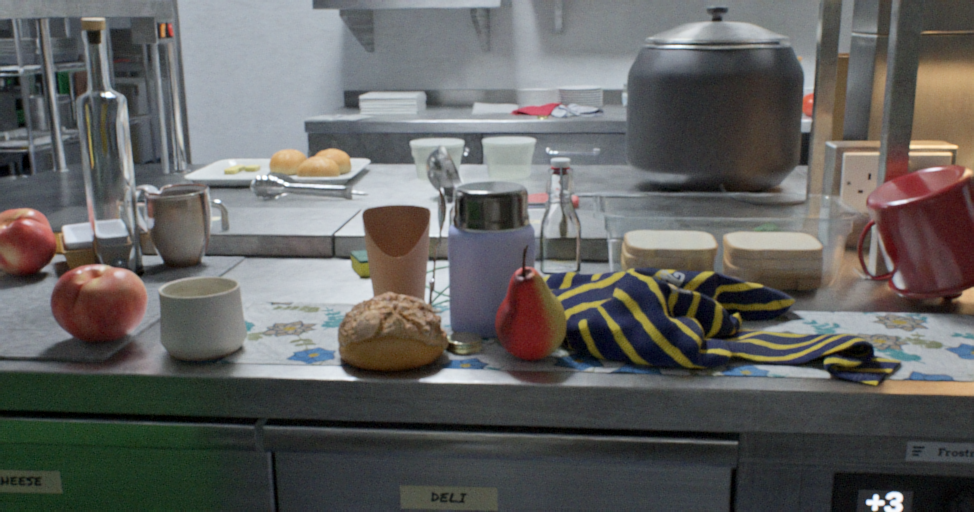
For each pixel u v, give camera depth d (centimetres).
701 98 173.9
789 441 92.8
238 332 99.1
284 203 181.0
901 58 118.1
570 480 96.2
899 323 106.8
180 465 100.3
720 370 93.4
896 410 87.9
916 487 92.3
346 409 93.5
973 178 108.6
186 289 102.6
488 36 363.9
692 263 119.8
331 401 93.5
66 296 99.4
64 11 166.4
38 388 96.4
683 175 179.1
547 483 96.5
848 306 113.5
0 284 126.2
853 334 96.0
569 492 96.5
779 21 357.0
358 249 139.3
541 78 371.0
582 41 366.0
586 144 320.2
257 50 379.6
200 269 132.4
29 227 126.7
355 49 375.6
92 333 100.4
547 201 129.0
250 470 99.6
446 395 92.1
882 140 122.4
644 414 90.5
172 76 213.8
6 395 97.0
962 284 109.2
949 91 162.0
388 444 93.5
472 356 98.2
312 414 94.0
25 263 126.9
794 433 89.5
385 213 113.2
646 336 94.4
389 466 97.9
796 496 94.2
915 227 108.7
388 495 98.7
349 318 96.4
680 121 176.6
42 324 109.3
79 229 138.1
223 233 140.9
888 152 121.0
